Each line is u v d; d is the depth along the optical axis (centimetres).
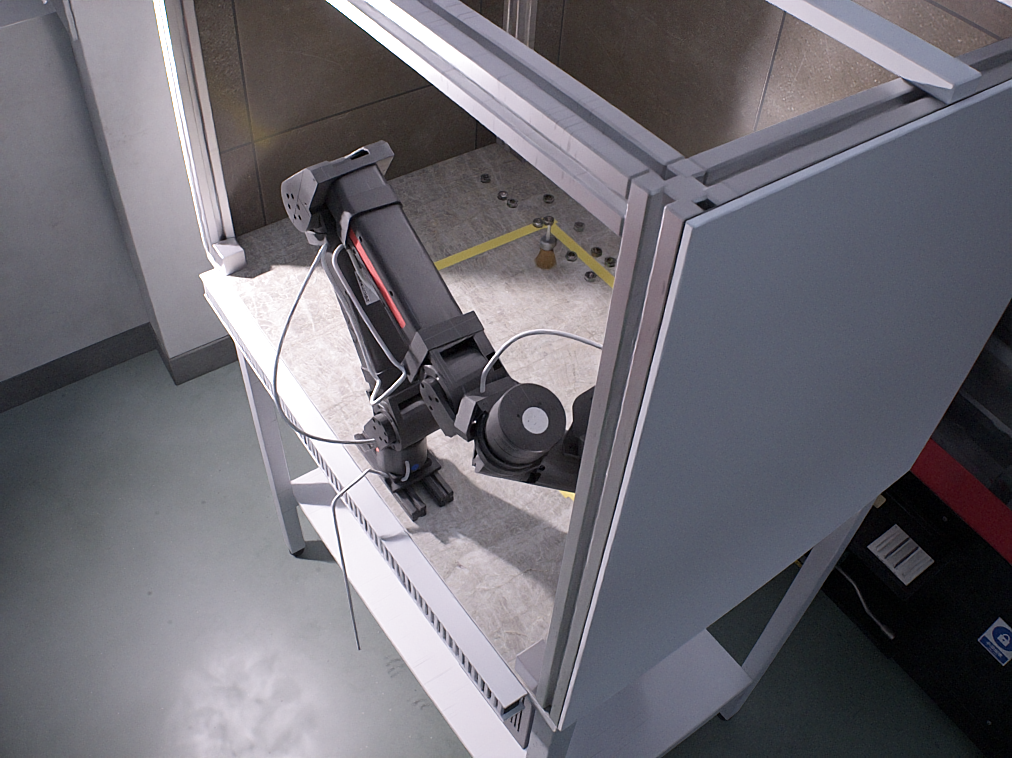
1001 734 163.8
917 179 55.9
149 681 177.6
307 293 133.1
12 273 201.2
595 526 64.1
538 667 91.5
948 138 55.0
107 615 187.0
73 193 198.4
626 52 130.3
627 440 55.6
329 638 188.2
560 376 124.7
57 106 182.8
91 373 233.9
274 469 176.9
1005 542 143.1
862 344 69.5
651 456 57.0
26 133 182.1
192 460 217.7
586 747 152.9
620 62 132.4
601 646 78.1
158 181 192.3
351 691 180.3
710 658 166.1
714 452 63.7
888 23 57.5
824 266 55.1
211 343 231.8
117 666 179.1
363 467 112.1
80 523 202.5
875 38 55.7
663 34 122.4
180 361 228.9
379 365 96.1
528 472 82.6
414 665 161.9
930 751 176.2
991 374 151.3
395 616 168.5
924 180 56.7
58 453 215.8
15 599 187.2
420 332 82.3
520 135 51.7
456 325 83.7
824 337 63.0
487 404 79.6
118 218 209.5
